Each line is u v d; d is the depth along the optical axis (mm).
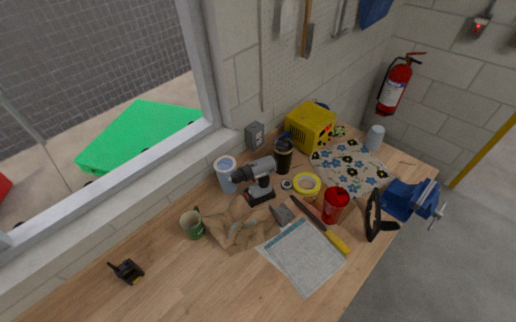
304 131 1143
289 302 819
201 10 756
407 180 1112
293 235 964
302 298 825
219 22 746
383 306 1575
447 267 1708
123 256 944
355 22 1291
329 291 835
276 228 977
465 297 1587
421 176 1122
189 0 715
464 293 1602
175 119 2651
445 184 2136
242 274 882
